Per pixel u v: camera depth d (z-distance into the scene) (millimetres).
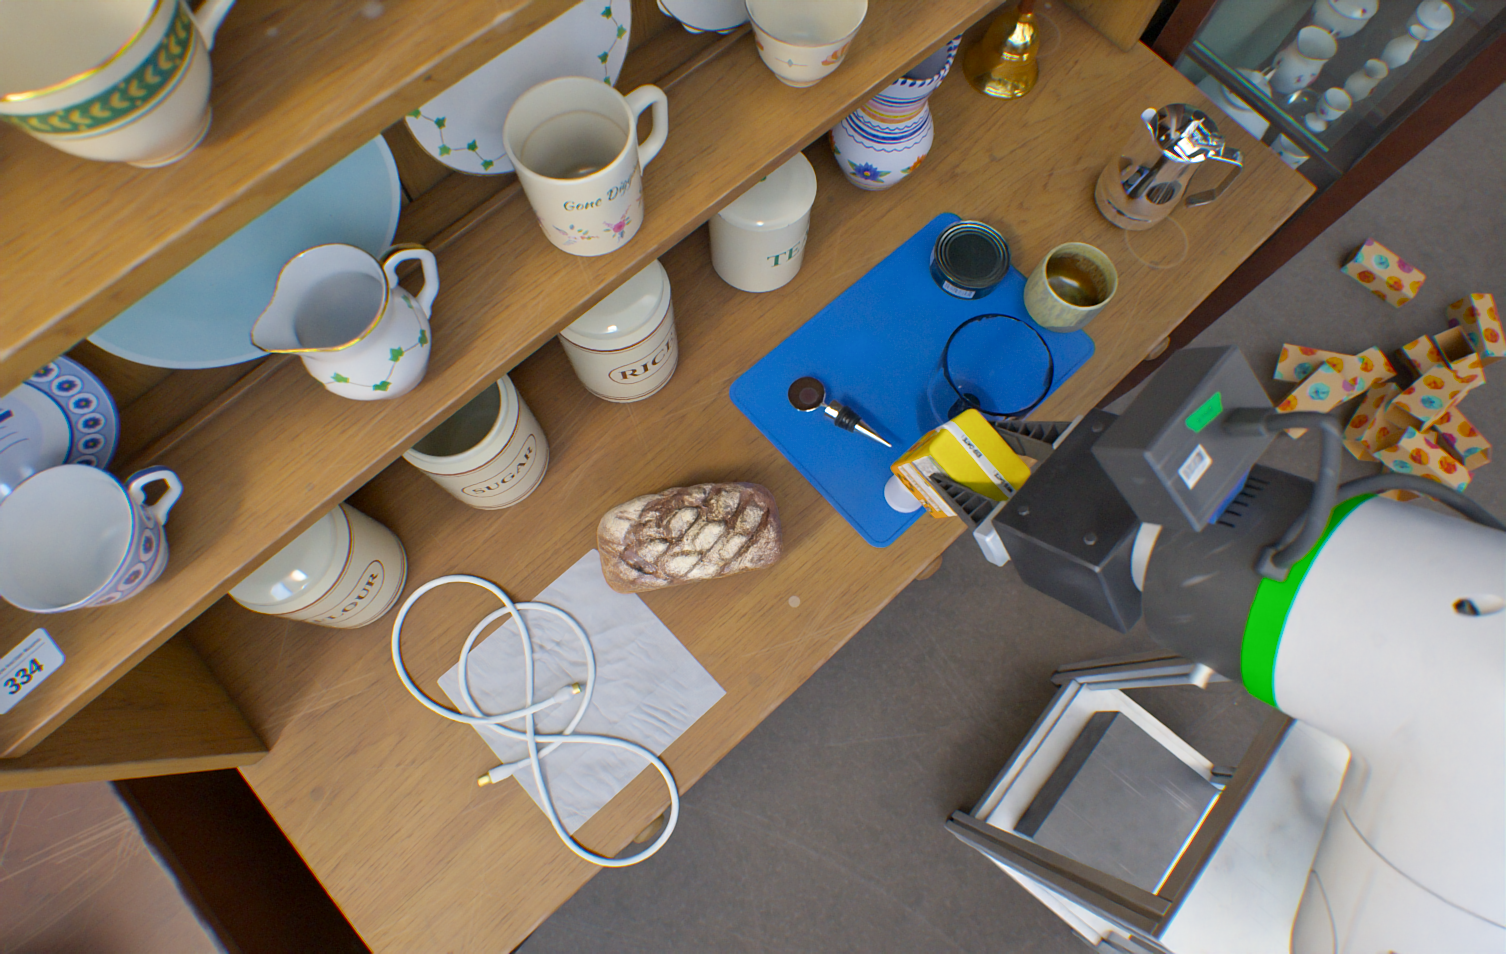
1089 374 928
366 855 766
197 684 762
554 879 767
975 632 1726
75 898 668
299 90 335
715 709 815
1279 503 354
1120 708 1546
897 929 1564
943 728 1670
